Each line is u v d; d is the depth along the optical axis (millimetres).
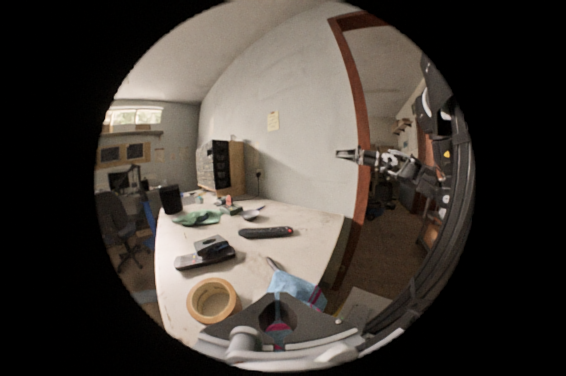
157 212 1423
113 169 598
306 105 586
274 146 776
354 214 521
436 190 132
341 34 297
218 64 946
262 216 575
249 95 855
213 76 1164
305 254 300
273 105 722
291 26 442
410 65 493
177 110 1531
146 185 975
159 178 1470
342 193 559
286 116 679
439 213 542
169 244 263
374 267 747
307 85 549
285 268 250
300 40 463
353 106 440
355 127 462
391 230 1238
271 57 640
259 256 295
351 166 512
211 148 802
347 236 565
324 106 528
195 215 437
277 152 769
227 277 205
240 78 910
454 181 56
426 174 157
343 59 370
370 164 311
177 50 427
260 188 929
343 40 313
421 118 134
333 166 567
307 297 159
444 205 112
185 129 1800
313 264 258
